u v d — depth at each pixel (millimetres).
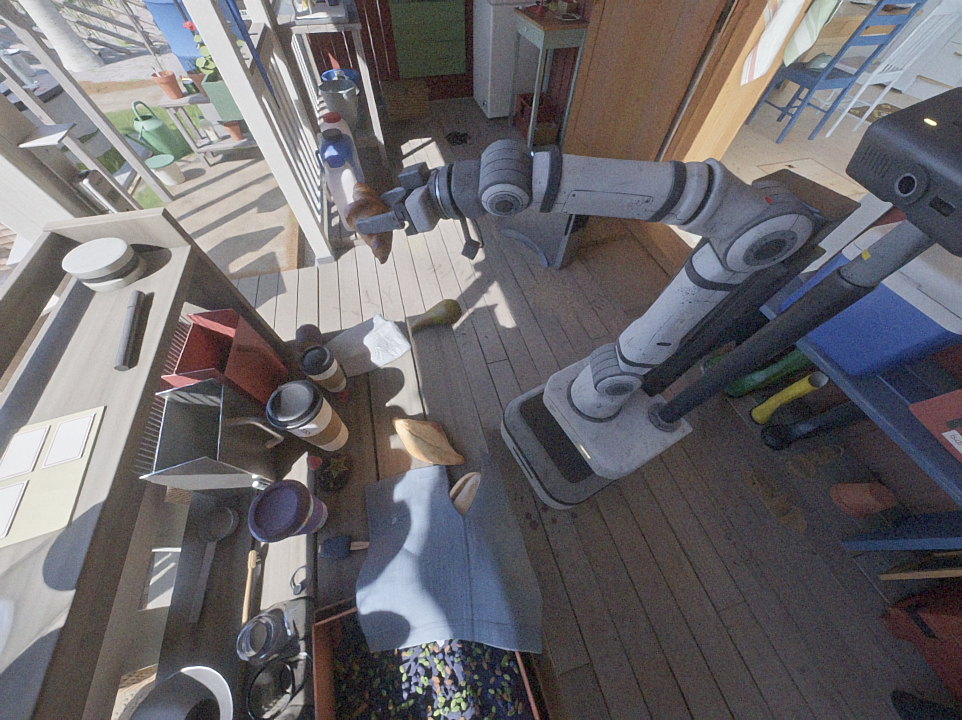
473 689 400
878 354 959
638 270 1968
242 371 554
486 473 537
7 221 429
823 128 3128
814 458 1325
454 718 389
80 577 251
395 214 431
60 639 231
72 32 3740
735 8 1411
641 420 882
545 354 1625
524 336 1688
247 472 493
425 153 2794
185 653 437
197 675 385
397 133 3008
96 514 274
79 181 435
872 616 1054
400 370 690
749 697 948
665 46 1659
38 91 2092
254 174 2581
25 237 449
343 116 2367
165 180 2435
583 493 1041
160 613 469
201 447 523
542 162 380
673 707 936
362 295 1845
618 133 2109
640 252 2064
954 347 1035
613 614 1053
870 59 2518
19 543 262
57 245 416
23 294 368
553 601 1071
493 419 1429
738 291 599
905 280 864
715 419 1395
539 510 1224
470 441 604
